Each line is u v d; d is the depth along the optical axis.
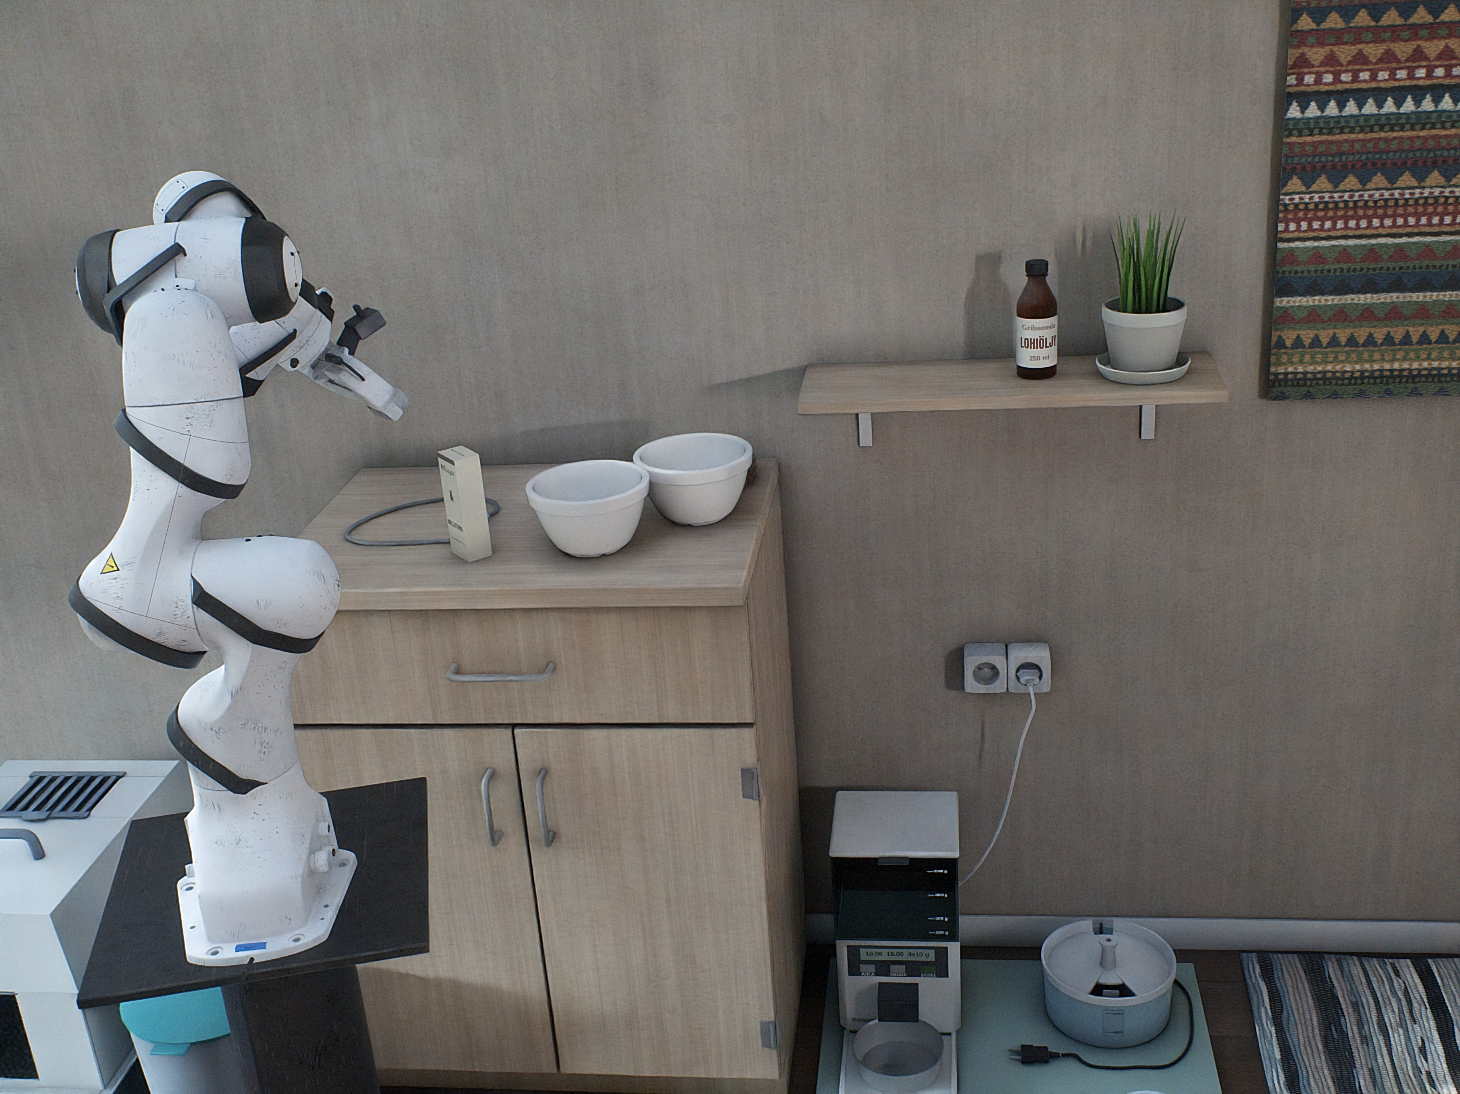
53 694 2.731
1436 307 2.195
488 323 2.387
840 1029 2.524
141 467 1.573
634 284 2.338
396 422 2.465
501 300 2.371
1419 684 2.431
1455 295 2.186
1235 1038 2.448
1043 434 2.351
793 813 2.542
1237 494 2.351
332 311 2.188
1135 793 2.559
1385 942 2.601
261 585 1.583
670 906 2.214
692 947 2.236
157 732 2.736
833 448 2.398
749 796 2.131
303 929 1.652
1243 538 2.376
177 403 1.553
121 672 2.698
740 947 2.226
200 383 1.559
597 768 2.143
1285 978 2.552
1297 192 2.159
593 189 2.292
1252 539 2.375
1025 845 2.619
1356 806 2.522
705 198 2.278
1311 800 2.527
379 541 2.192
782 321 2.333
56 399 2.519
